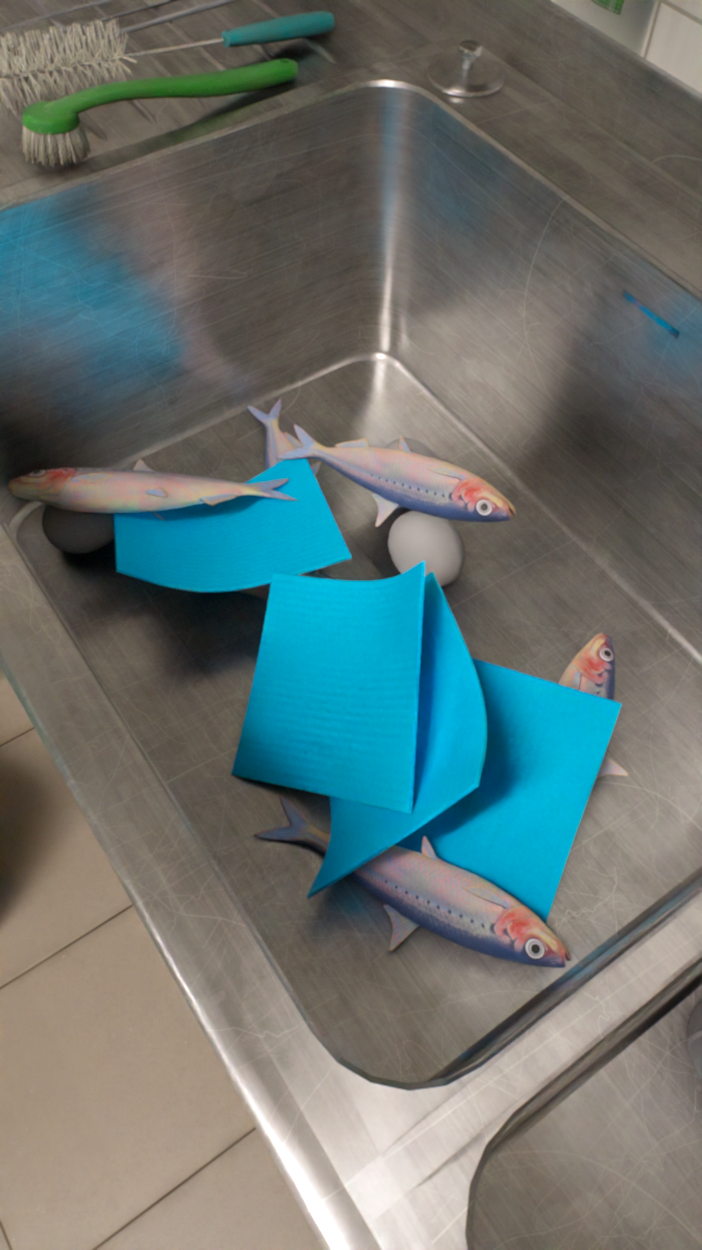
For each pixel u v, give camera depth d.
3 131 0.754
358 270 0.936
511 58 0.804
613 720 0.692
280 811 0.734
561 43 0.752
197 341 0.881
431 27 0.846
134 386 0.875
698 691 0.800
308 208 0.850
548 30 0.757
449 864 0.684
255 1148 1.146
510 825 0.715
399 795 0.624
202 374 0.913
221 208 0.797
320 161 0.822
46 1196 1.115
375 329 0.995
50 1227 1.099
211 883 0.418
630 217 0.695
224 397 0.952
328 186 0.846
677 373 0.695
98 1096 1.174
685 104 0.684
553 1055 0.382
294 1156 0.360
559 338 0.785
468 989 0.664
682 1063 0.640
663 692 0.798
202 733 0.770
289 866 0.710
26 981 1.247
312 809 0.735
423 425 0.966
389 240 0.910
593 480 0.832
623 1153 0.611
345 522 0.894
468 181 0.792
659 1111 0.624
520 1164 0.606
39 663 0.478
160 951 0.403
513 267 0.794
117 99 0.721
